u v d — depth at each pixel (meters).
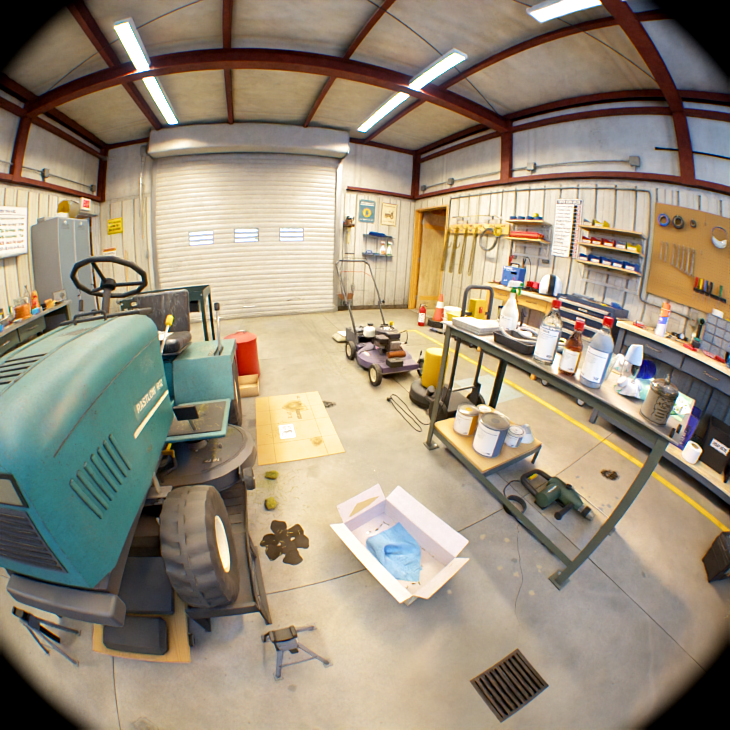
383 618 0.754
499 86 1.947
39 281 1.719
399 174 4.686
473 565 0.947
